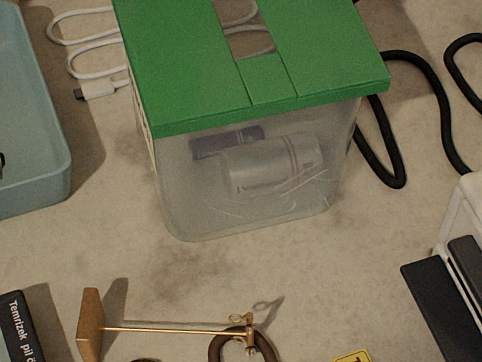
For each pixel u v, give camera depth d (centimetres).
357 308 57.8
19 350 52.5
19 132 64.4
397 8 73.2
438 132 66.1
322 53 51.3
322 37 52.0
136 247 59.8
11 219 60.7
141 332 56.4
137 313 57.1
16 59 68.1
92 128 65.3
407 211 62.1
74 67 68.5
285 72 50.4
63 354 55.4
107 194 62.1
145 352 55.6
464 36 70.7
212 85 49.7
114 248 59.7
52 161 62.8
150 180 62.9
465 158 64.8
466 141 65.7
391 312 57.7
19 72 67.5
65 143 59.3
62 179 58.9
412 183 63.4
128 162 63.7
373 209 62.1
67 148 59.0
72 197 61.9
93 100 66.7
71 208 61.4
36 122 64.8
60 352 55.4
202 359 55.5
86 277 58.4
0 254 59.2
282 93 49.5
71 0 72.6
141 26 52.0
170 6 53.0
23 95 66.3
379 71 50.6
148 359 55.4
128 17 52.4
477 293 45.7
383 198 62.6
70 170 59.4
